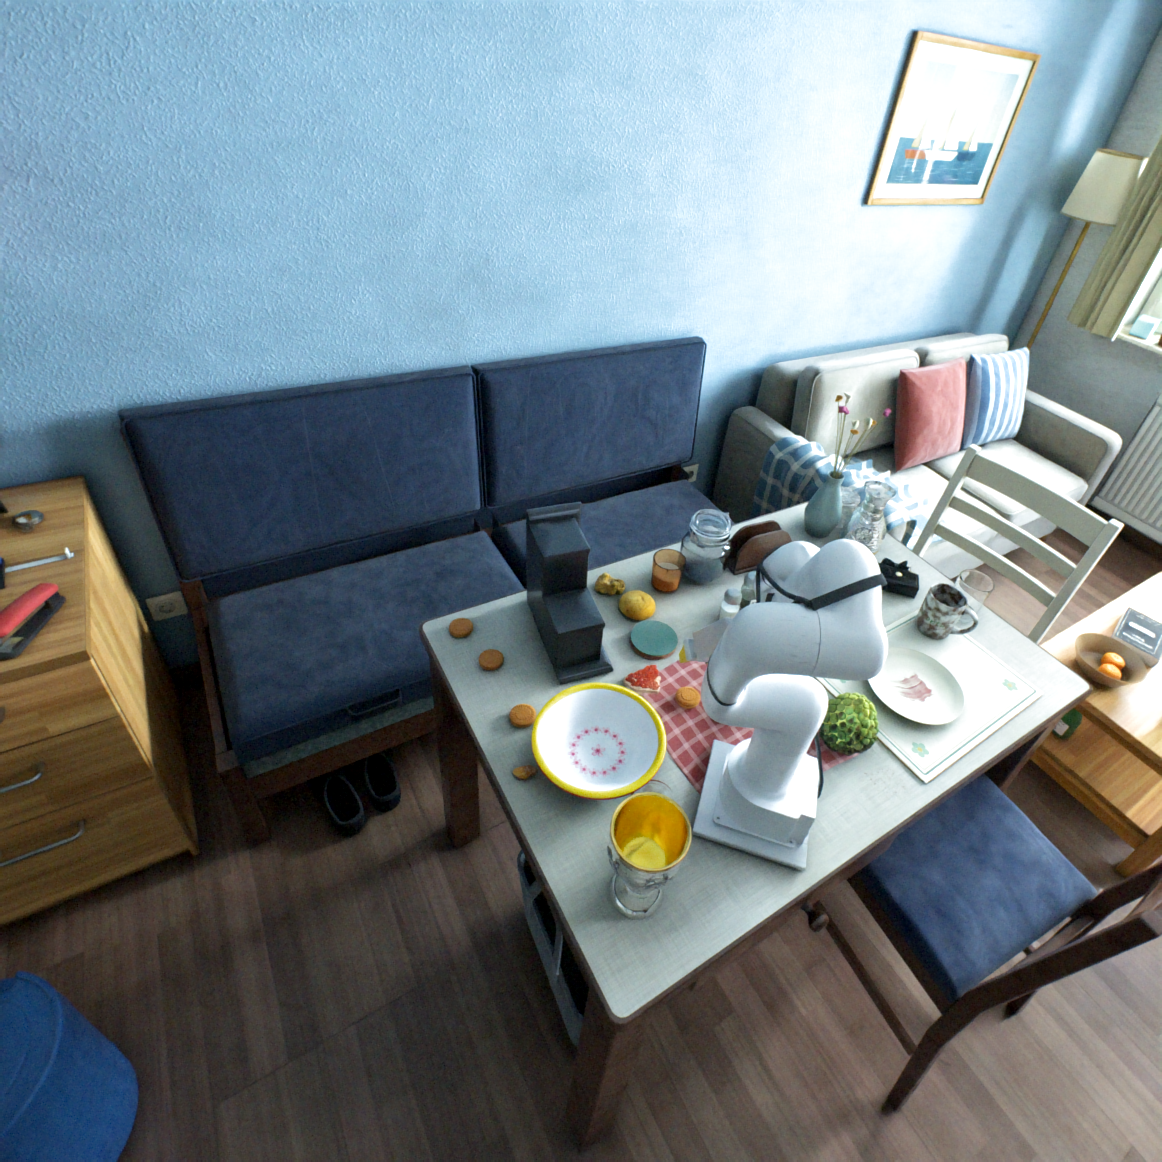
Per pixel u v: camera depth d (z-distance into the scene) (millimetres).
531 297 1896
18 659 1131
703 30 1734
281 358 1632
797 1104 1379
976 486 2660
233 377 1598
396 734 1698
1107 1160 1369
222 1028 1362
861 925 1677
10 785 1204
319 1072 1326
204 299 1479
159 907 1519
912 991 1573
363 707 1563
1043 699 1350
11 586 1252
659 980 871
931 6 2069
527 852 983
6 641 1145
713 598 1467
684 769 1120
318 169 1457
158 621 1841
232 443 1564
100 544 1509
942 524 1960
